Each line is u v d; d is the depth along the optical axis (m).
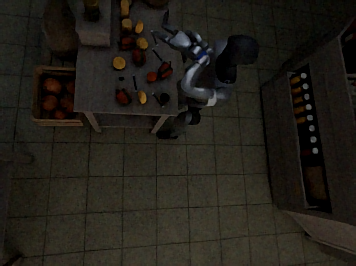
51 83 1.671
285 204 1.887
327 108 1.623
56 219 1.687
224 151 2.115
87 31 1.098
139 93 1.179
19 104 1.790
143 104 1.233
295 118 1.831
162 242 1.825
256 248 1.995
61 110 1.690
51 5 1.427
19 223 1.628
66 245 1.667
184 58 0.983
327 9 2.837
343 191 1.492
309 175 1.781
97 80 1.202
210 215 1.960
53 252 1.640
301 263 2.063
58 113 1.663
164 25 0.953
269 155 2.110
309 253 2.102
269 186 2.148
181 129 1.644
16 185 1.672
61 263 1.637
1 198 1.415
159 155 1.965
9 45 1.865
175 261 1.818
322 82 1.669
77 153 1.815
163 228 1.849
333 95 1.567
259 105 2.309
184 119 1.351
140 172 1.898
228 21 2.439
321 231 1.822
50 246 1.643
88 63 1.209
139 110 1.221
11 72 1.825
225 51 0.892
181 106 1.732
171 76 1.307
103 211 1.772
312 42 2.191
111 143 1.892
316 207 1.705
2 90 1.782
